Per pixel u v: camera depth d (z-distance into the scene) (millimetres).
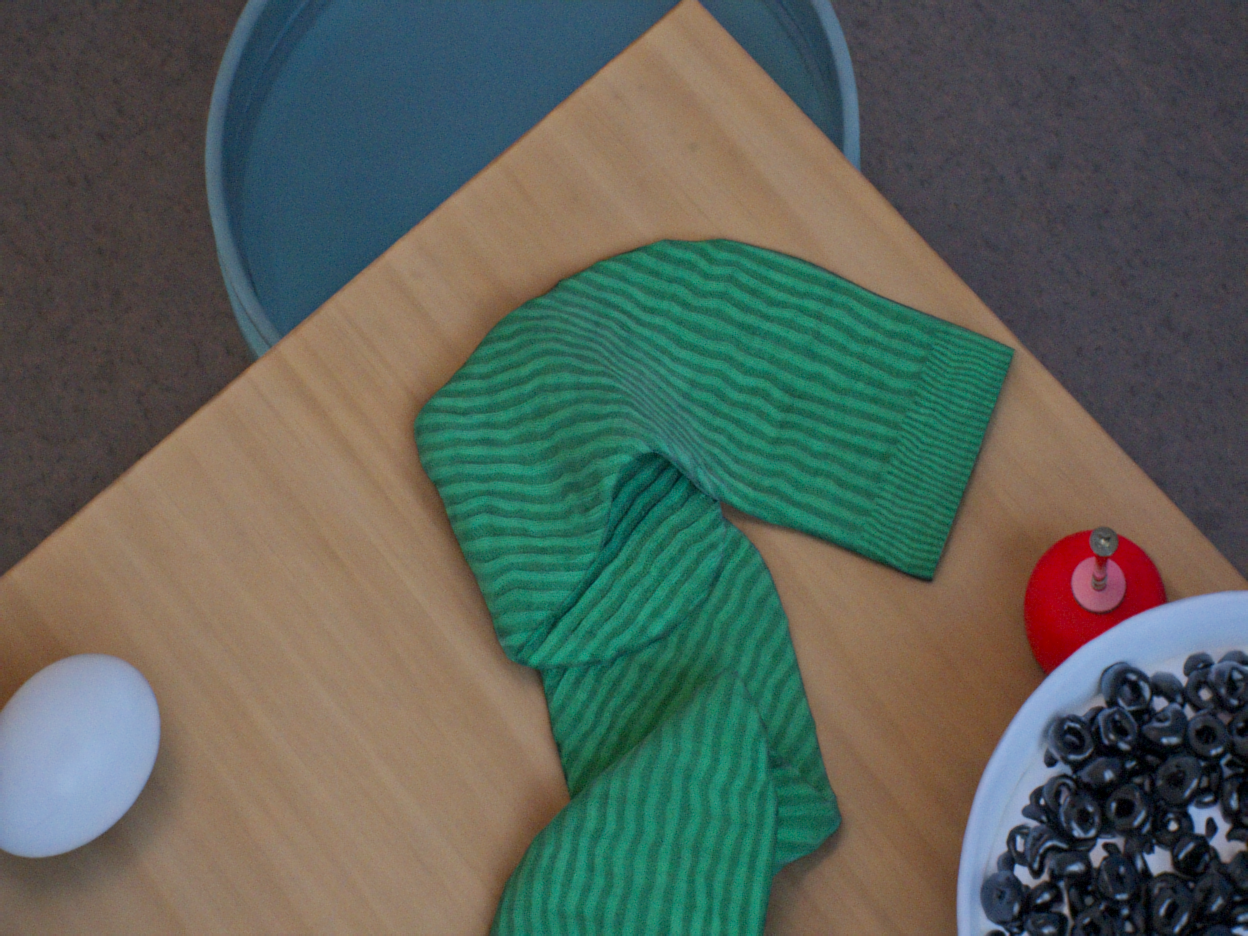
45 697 957
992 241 1941
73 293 1956
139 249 1967
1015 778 919
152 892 975
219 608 1012
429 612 1008
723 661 991
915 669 993
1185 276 1925
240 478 1030
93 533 1025
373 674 1000
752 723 957
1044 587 973
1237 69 1983
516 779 984
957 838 970
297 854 977
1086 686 927
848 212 1060
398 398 1040
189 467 1033
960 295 1045
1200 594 998
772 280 1046
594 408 1000
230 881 975
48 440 1916
